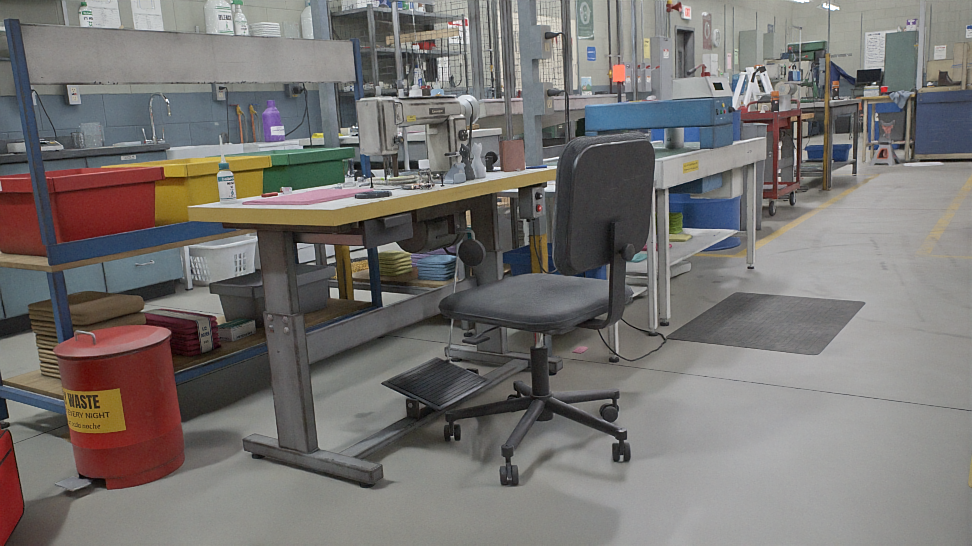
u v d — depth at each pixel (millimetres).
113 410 2231
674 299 4055
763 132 5801
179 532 2011
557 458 2301
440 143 2695
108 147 4516
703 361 3071
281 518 2050
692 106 3853
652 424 2501
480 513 2013
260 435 2452
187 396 3036
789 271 4530
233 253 5068
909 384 2703
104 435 2241
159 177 2725
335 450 2453
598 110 4120
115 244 2574
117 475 2267
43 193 2377
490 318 2153
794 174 8333
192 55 2778
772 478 2101
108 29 2523
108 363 2207
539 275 2501
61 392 2624
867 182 8584
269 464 2382
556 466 2250
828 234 5621
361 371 3208
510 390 2884
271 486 2236
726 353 3149
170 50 2707
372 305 3653
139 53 2615
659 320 3684
